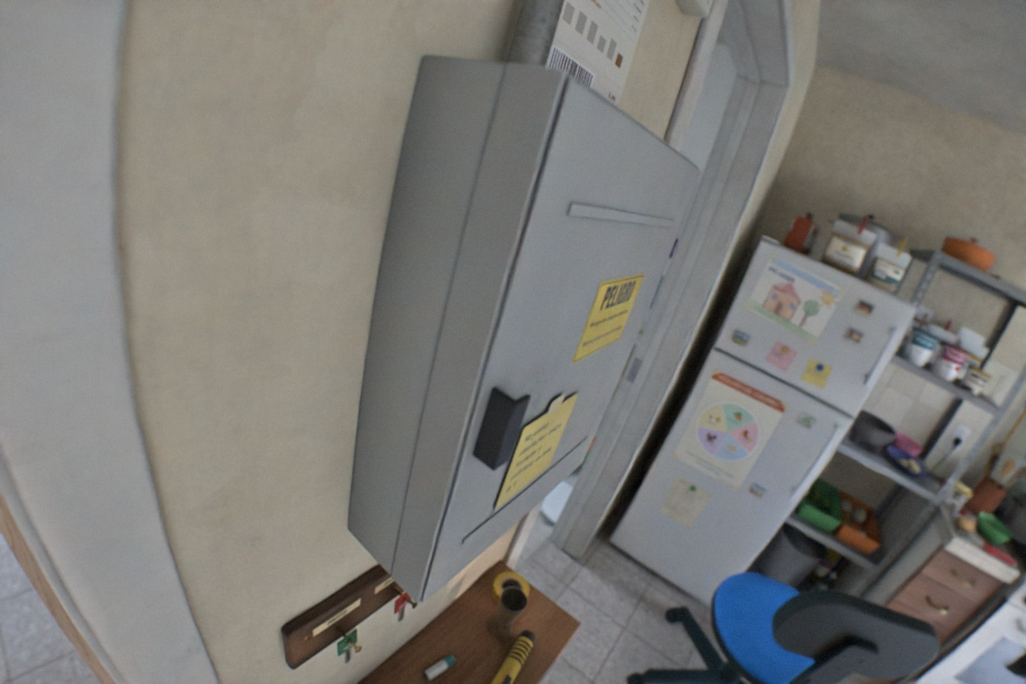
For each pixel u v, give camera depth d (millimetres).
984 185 1314
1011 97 1007
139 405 150
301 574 286
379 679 484
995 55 871
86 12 80
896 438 1588
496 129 170
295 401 221
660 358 1490
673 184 299
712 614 1208
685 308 1410
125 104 107
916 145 1457
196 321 159
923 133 1429
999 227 1304
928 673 1154
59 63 81
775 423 1441
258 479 219
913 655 748
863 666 815
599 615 1599
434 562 251
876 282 1312
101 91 93
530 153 163
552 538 1915
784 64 962
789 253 1336
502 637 589
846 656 795
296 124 158
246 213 158
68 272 105
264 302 182
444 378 211
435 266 202
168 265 141
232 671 261
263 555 245
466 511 254
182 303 151
